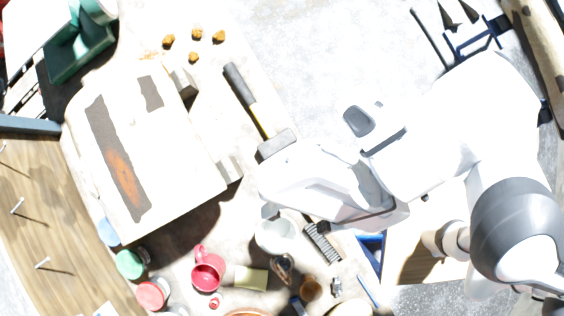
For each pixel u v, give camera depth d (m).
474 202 0.263
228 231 0.914
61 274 0.635
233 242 0.915
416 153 0.281
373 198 0.355
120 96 0.608
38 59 0.902
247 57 0.906
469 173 0.297
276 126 0.910
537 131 1.693
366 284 0.918
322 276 0.917
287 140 0.868
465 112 0.248
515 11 1.123
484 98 0.236
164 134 0.638
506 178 0.231
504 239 0.204
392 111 0.324
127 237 0.618
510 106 0.227
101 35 0.828
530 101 0.219
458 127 0.255
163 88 0.683
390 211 0.364
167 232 0.914
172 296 0.917
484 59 0.242
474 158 0.268
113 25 0.902
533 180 0.213
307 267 0.916
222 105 0.908
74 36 0.827
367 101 0.315
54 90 0.904
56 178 0.813
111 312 0.745
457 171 0.293
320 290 0.839
